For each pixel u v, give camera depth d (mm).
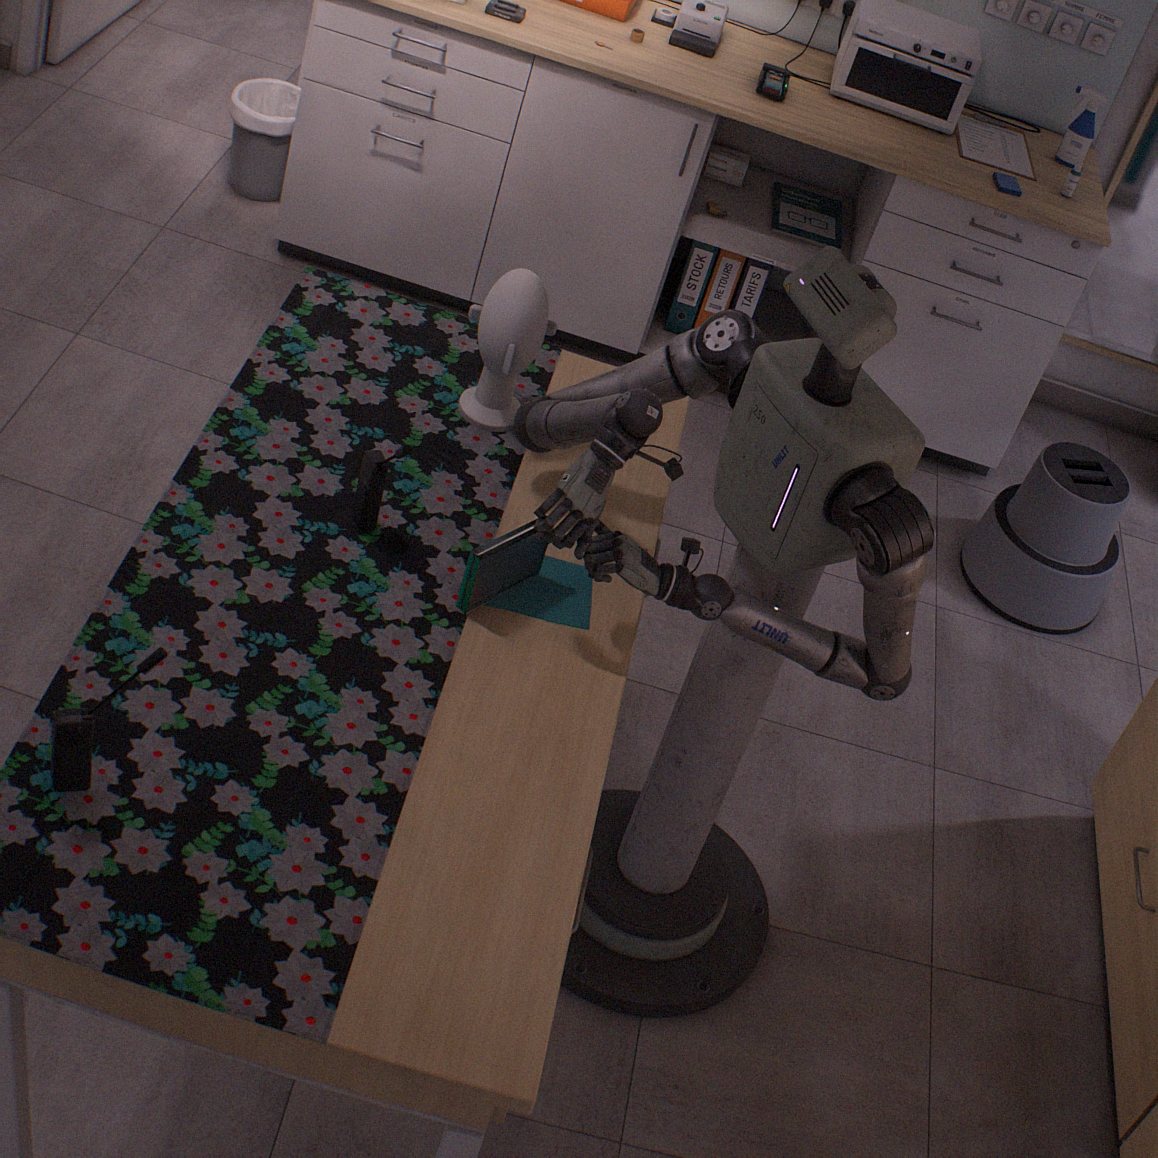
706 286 4864
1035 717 4185
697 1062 3034
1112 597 4716
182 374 4103
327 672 2325
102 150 4777
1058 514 4358
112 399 3932
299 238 4579
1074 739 4165
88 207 4525
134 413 3922
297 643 2347
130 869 1939
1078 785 4031
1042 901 3675
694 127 4311
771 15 4780
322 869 2052
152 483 3756
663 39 4518
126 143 4852
